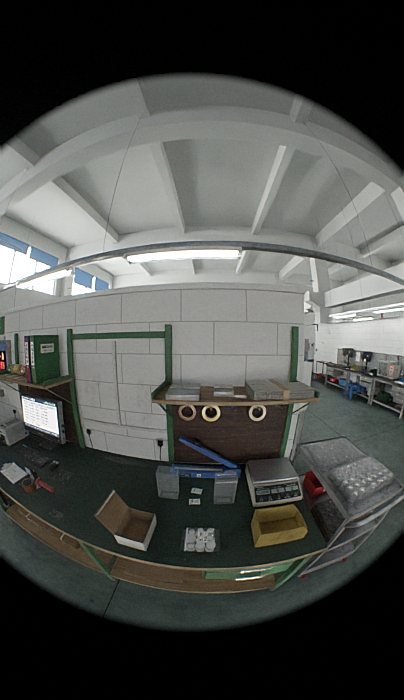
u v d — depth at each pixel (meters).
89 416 1.260
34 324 1.263
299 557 0.358
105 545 0.462
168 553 0.476
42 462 0.911
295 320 1.066
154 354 1.169
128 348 1.184
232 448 1.129
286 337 1.081
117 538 0.488
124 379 1.203
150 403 1.198
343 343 5.582
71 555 0.591
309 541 0.422
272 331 1.088
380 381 3.145
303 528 0.453
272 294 1.070
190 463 1.198
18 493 0.560
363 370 4.136
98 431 1.262
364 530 0.415
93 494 0.785
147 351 1.173
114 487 0.883
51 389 1.243
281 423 1.085
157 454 1.225
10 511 0.697
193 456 1.159
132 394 1.206
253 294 1.082
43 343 1.009
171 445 1.158
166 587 0.509
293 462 1.187
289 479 0.824
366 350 4.274
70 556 0.578
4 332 1.321
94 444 1.279
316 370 7.076
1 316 1.321
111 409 1.232
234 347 1.118
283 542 0.467
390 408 2.644
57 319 1.231
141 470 1.088
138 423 1.219
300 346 1.075
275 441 1.097
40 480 0.716
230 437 1.124
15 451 0.914
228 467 1.038
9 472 0.681
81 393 1.251
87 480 0.893
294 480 0.804
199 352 1.141
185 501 0.824
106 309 1.181
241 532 0.583
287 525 0.562
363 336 4.414
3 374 1.099
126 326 1.175
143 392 1.197
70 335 1.179
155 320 1.153
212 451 1.143
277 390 0.798
